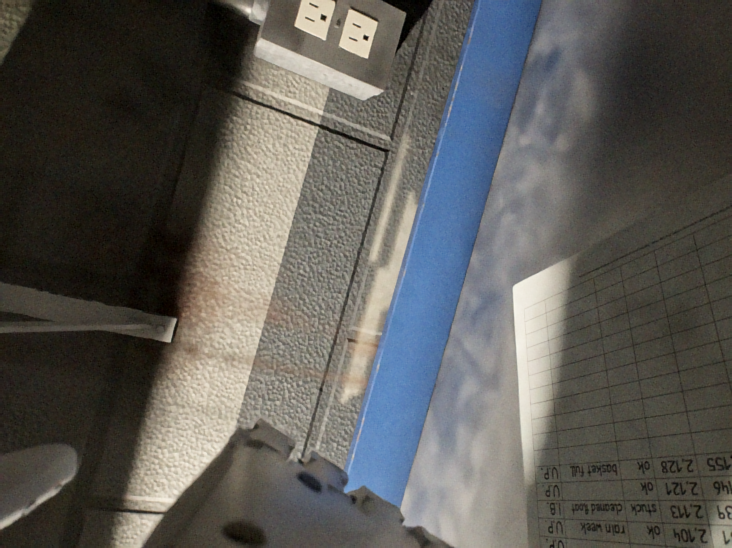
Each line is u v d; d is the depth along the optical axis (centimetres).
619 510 32.4
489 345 49.2
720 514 27.0
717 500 27.4
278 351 51.2
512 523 40.6
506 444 43.6
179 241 46.6
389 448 54.9
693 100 35.2
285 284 50.7
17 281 42.4
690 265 32.3
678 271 32.9
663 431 31.1
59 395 44.4
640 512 31.1
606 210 40.0
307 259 51.3
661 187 35.8
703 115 34.2
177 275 46.9
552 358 41.1
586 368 37.7
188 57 45.3
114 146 43.9
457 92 53.4
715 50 34.6
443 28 54.0
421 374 55.4
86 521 46.3
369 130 52.2
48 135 42.1
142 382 46.8
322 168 50.8
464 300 55.2
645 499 31.0
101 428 45.9
